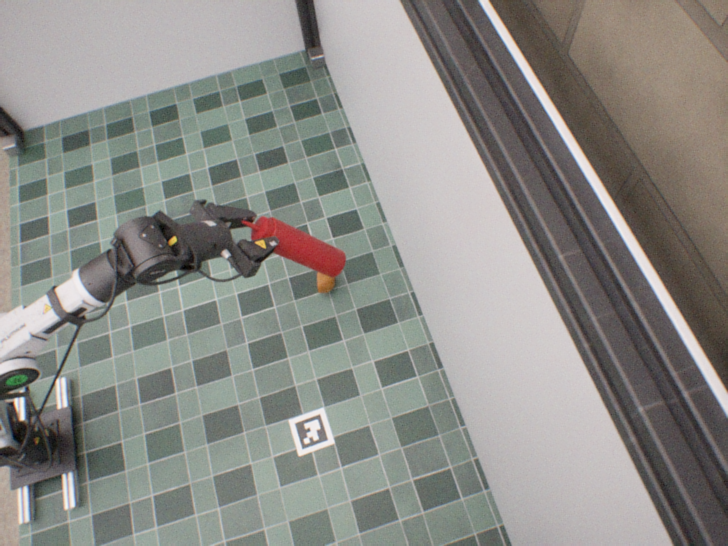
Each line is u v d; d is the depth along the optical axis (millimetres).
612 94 459
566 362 451
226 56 1423
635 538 418
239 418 1066
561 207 331
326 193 1276
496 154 354
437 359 1089
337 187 1281
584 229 321
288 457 1028
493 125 350
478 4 398
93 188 1331
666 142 411
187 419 1072
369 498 988
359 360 1099
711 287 410
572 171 331
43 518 1010
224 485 1015
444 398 1055
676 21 363
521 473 716
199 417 1072
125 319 1174
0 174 2417
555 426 526
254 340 1133
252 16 1344
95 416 1087
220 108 1411
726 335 409
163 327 1160
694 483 253
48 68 1296
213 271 1209
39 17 1183
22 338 707
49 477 1016
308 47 1429
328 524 974
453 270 747
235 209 881
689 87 370
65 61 1294
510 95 364
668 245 446
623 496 418
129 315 1177
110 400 1099
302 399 1074
